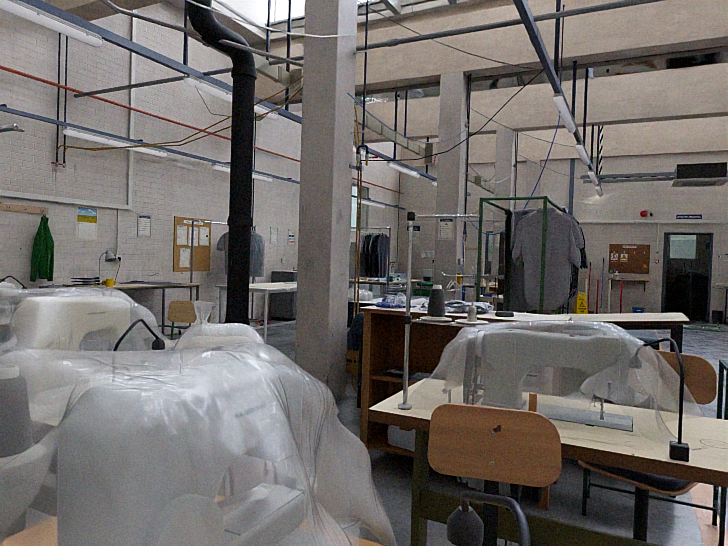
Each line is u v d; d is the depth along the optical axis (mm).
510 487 1730
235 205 4548
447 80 7753
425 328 3448
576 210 13741
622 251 13245
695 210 12556
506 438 1443
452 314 2981
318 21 4543
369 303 5535
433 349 3424
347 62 4622
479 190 14885
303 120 4614
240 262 4560
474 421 1464
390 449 3149
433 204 15498
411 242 1798
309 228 4588
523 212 6139
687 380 2261
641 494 2155
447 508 1870
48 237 6273
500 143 10969
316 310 4558
